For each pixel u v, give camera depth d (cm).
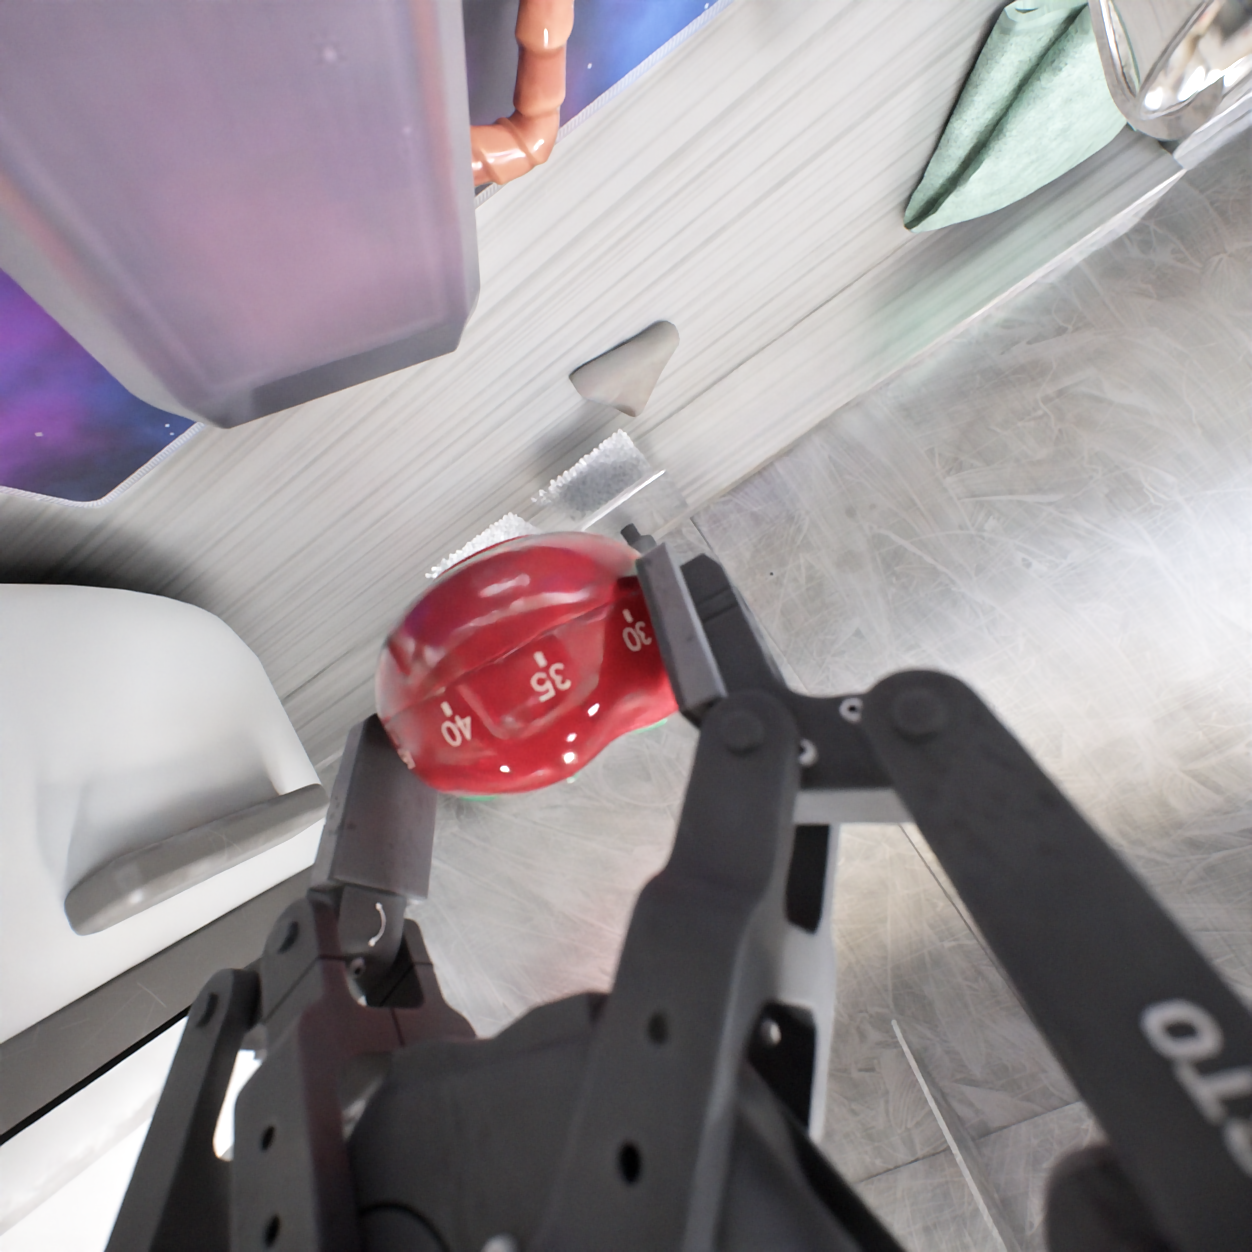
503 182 13.7
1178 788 36.8
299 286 10.0
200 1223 7.3
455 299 12.3
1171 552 37.2
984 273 38.6
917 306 39.7
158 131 7.2
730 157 23.3
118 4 6.1
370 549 36.3
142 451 19.8
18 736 17.1
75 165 7.0
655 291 28.7
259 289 9.7
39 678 18.4
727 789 6.0
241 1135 6.4
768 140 23.7
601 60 16.6
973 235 38.9
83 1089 14.3
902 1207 37.9
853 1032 41.5
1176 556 37.1
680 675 7.4
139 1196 7.4
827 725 6.3
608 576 9.6
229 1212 7.6
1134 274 38.1
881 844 41.3
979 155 29.8
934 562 40.9
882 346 40.2
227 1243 7.4
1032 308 39.7
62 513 20.6
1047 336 39.4
